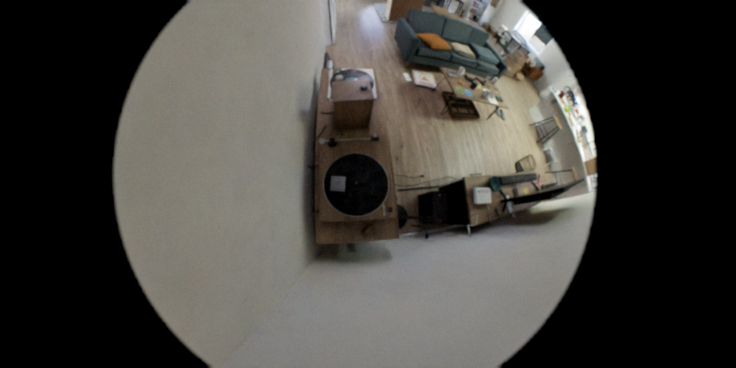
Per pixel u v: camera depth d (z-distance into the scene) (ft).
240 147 0.855
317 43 3.212
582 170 2.940
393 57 6.958
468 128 5.881
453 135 5.721
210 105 0.549
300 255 1.866
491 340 0.330
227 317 0.445
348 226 2.284
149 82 0.177
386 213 2.153
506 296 0.629
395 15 7.929
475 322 0.537
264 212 1.133
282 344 0.530
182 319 0.198
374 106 2.873
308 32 2.252
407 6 7.008
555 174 5.245
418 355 0.432
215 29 0.398
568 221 1.119
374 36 7.608
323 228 2.264
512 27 7.819
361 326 0.777
